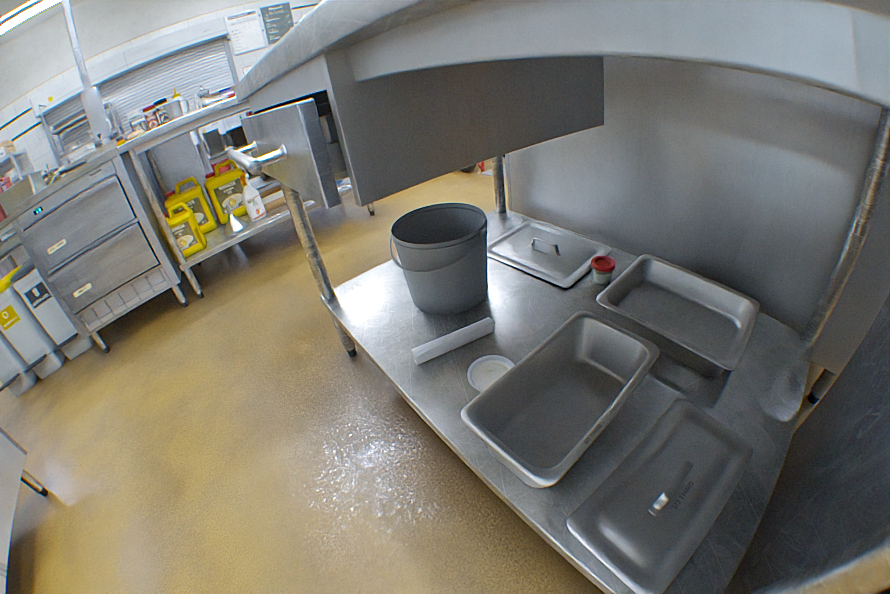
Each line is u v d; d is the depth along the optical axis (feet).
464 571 1.883
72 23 3.093
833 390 1.286
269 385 3.506
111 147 4.609
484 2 0.490
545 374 1.999
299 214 2.716
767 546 1.042
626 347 1.884
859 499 0.558
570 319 2.043
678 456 1.500
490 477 1.668
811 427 1.380
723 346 1.997
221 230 5.835
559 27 0.421
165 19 9.394
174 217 4.797
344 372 3.528
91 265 3.793
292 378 3.551
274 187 6.968
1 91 5.854
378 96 1.034
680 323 2.259
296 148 1.142
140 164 3.916
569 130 1.666
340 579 1.900
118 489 2.456
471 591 1.767
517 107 1.397
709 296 2.282
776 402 1.547
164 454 2.831
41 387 3.947
